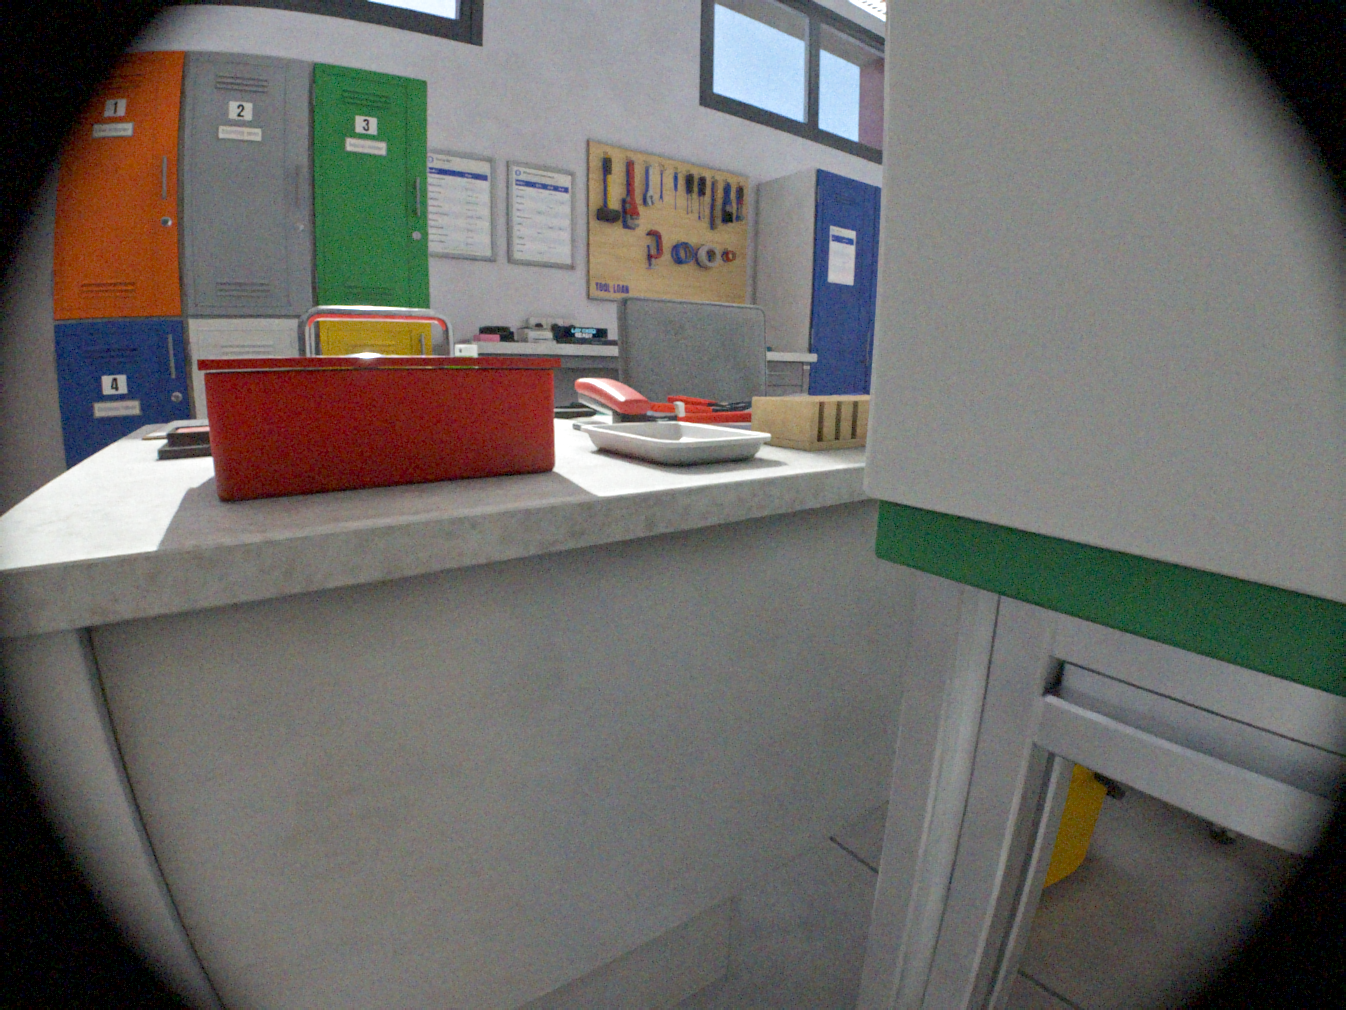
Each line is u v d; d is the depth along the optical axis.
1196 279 0.119
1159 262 0.125
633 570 0.411
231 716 0.284
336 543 0.270
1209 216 0.115
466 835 0.371
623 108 3.022
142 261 1.691
